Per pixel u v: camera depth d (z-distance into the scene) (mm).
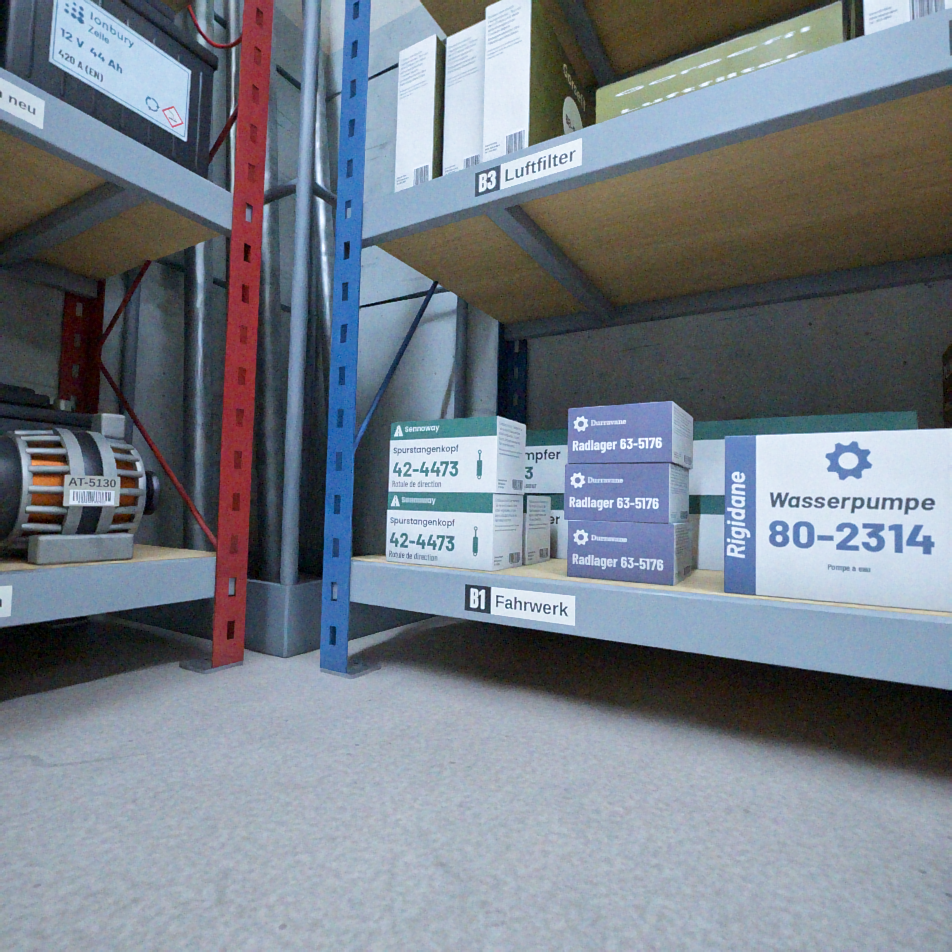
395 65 1193
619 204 610
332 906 270
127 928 252
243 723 489
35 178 600
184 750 433
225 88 1125
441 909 270
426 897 278
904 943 253
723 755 448
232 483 652
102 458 572
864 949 249
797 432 589
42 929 249
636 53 892
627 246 709
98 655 683
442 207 592
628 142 490
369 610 826
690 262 750
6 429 644
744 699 582
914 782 407
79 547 549
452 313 1136
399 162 668
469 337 1111
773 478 446
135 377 946
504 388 1033
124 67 575
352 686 596
